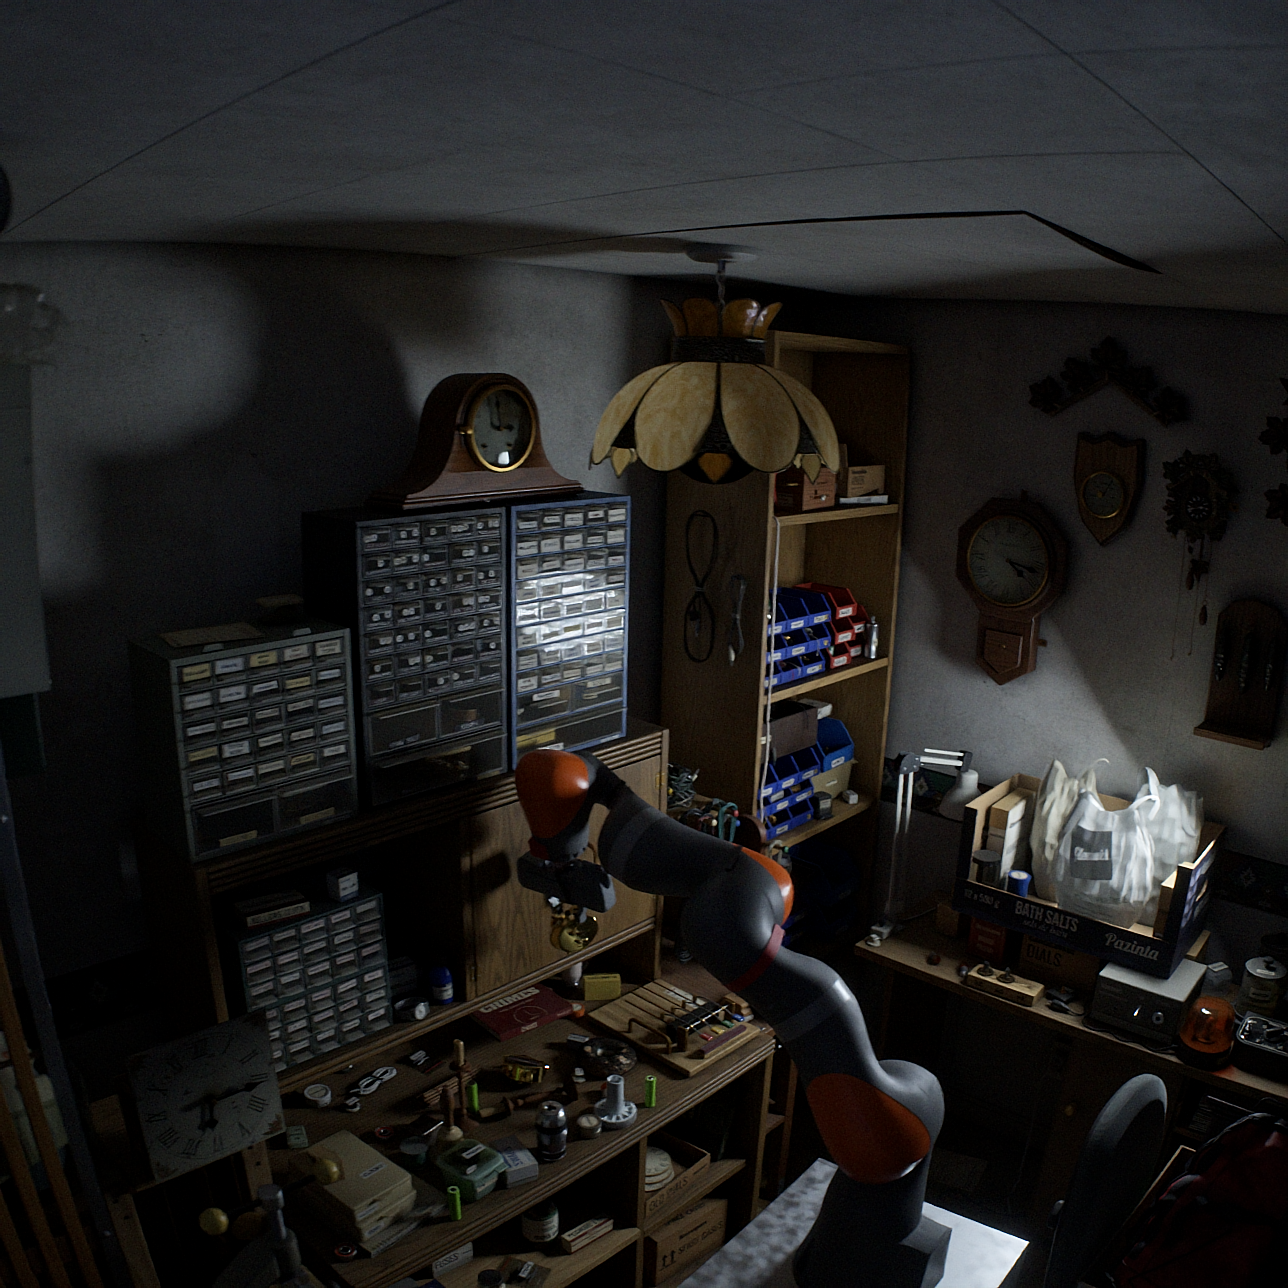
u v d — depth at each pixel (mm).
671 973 2563
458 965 2041
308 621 1778
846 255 1849
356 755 1821
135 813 1787
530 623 2023
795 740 2744
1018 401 2552
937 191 1205
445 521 1844
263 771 1660
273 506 1887
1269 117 691
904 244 1635
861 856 3057
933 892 2950
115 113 796
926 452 2755
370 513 1813
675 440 1739
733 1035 2210
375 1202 1612
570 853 1925
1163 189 1027
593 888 1936
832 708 3048
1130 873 2224
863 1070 1583
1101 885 2249
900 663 2915
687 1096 2058
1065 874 2313
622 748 2238
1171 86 668
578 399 2371
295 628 1726
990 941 2496
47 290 1499
